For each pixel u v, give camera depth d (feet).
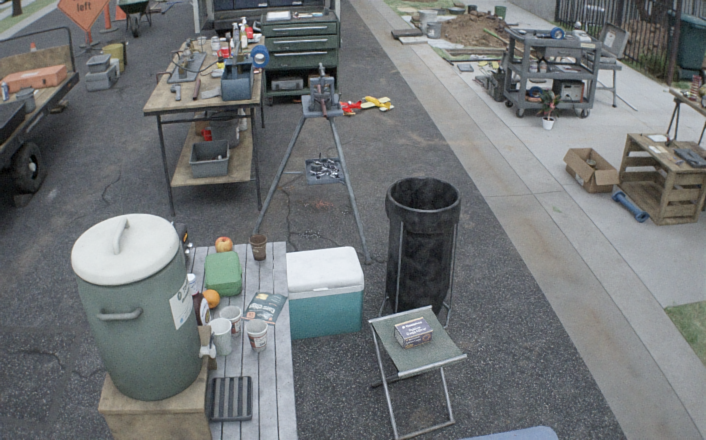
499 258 11.763
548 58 25.992
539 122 18.307
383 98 19.604
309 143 16.688
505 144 16.724
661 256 11.704
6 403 7.953
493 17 29.065
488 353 9.397
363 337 9.753
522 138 17.095
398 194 9.393
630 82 23.094
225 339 5.983
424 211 8.512
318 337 9.743
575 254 11.876
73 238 12.295
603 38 20.360
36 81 15.770
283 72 20.121
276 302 6.818
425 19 28.383
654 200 13.769
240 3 25.796
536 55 27.206
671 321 9.848
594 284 10.975
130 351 4.452
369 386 8.792
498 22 28.906
